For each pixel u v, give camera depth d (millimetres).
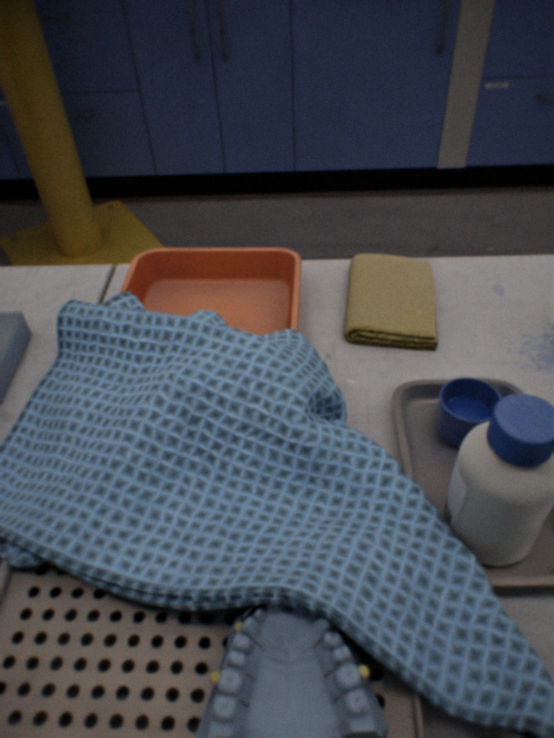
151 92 1998
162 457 323
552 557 309
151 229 2169
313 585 259
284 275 485
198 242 2093
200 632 276
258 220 2182
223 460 329
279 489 326
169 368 344
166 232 2150
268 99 2004
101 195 2345
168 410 327
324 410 354
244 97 2001
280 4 1807
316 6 1808
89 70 1955
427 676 251
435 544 294
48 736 248
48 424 366
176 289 490
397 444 369
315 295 480
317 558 278
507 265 498
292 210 2222
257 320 457
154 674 264
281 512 316
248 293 482
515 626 259
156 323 363
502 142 2084
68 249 2012
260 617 255
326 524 307
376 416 386
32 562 294
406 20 1828
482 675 251
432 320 427
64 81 1981
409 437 368
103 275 513
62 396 372
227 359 341
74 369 387
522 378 404
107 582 283
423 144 2097
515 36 1851
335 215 2183
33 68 1628
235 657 243
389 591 272
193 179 2288
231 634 263
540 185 2266
